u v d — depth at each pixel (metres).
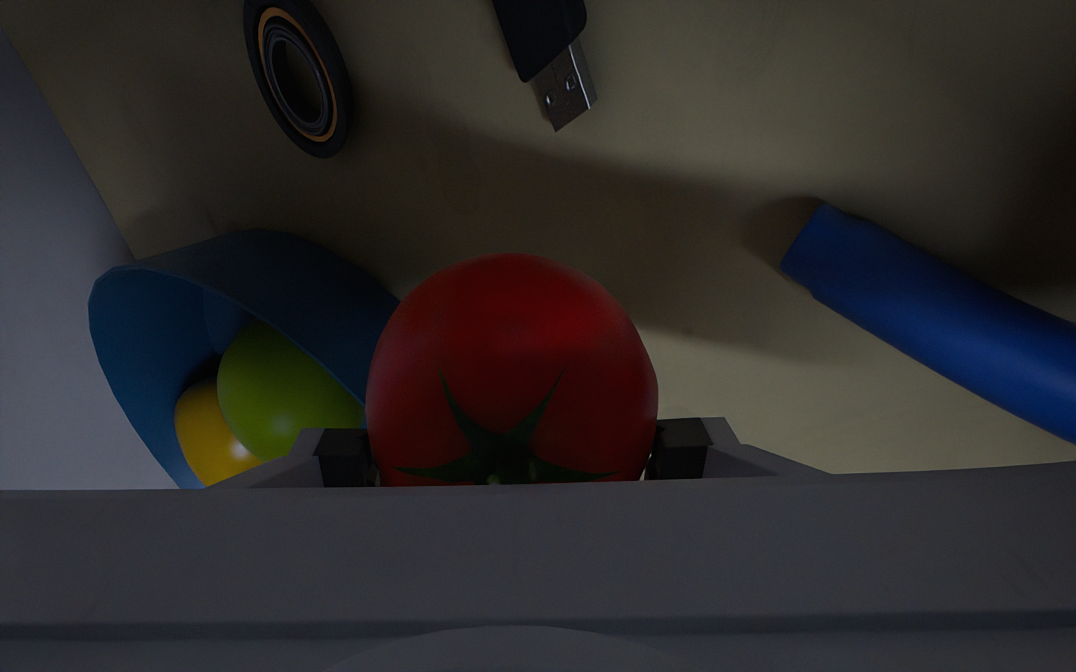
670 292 0.226
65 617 0.091
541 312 0.127
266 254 0.275
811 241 0.183
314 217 0.281
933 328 0.181
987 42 0.163
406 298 0.139
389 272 0.281
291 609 0.091
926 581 0.090
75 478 0.408
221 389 0.302
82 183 0.360
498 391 0.129
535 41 0.189
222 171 0.290
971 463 0.218
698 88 0.186
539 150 0.216
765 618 0.087
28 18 0.296
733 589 0.091
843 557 0.095
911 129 0.173
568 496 0.110
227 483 0.136
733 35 0.177
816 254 0.184
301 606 0.091
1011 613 0.086
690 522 0.103
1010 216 0.176
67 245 0.362
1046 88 0.164
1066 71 0.162
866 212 0.186
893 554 0.095
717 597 0.089
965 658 0.083
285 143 0.263
